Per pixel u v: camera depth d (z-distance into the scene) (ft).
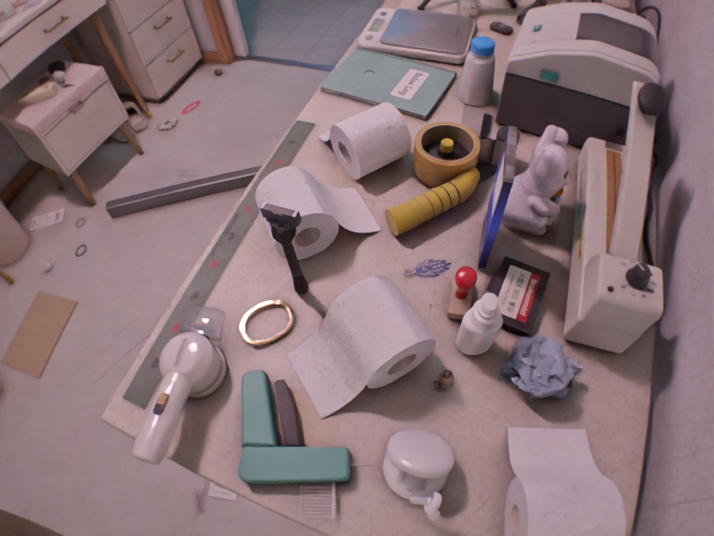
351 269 1.846
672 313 1.612
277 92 6.549
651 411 1.532
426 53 2.607
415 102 2.370
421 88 2.439
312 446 1.461
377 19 2.867
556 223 1.915
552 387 1.376
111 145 6.180
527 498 1.101
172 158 5.887
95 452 3.740
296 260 1.609
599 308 1.360
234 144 5.944
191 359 1.463
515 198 1.785
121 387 1.606
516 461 1.328
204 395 1.560
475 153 1.934
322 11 7.976
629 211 1.481
